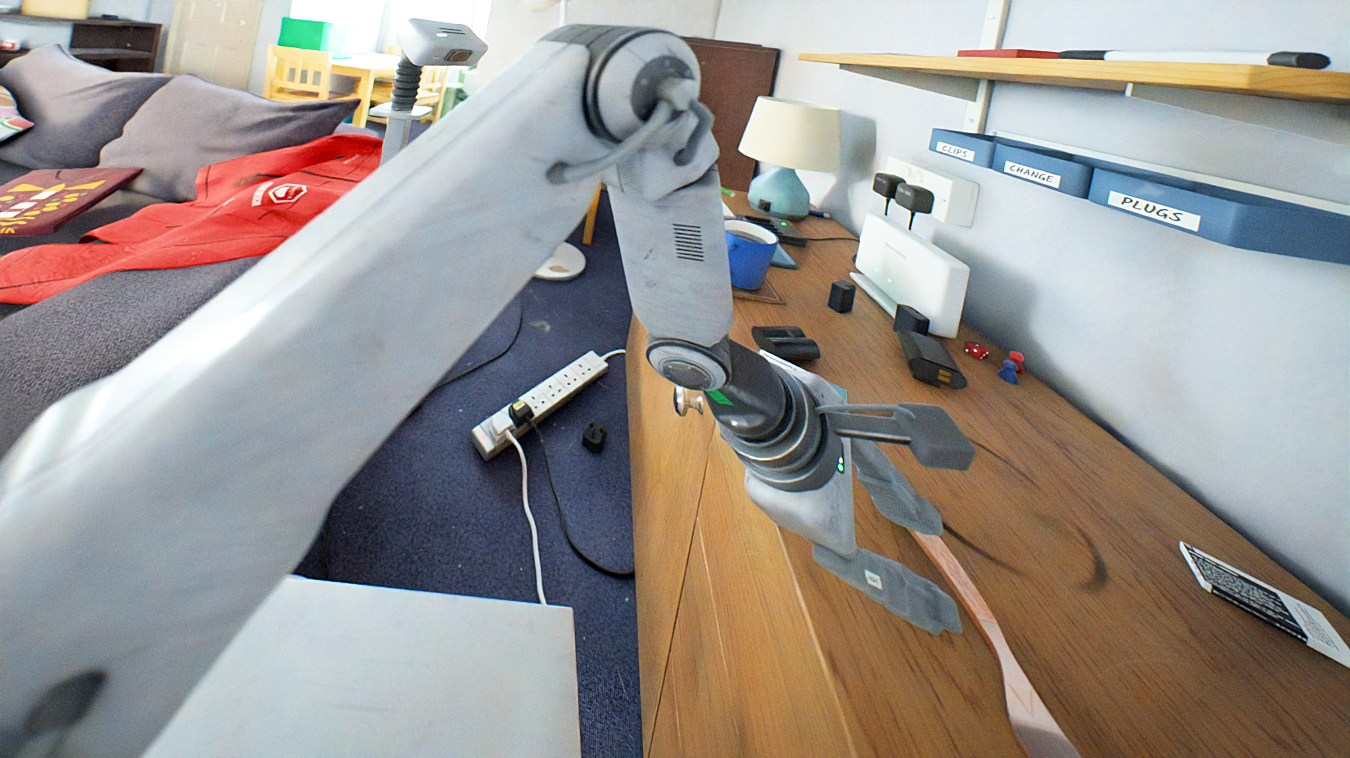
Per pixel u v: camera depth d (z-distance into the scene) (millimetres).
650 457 657
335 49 2872
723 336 250
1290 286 334
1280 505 319
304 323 109
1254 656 250
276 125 1159
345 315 114
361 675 287
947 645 240
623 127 159
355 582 627
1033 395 447
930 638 242
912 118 769
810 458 230
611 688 551
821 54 670
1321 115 274
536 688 290
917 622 225
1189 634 257
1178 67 248
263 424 105
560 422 928
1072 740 209
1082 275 470
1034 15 581
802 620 248
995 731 210
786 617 273
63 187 967
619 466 845
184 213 951
